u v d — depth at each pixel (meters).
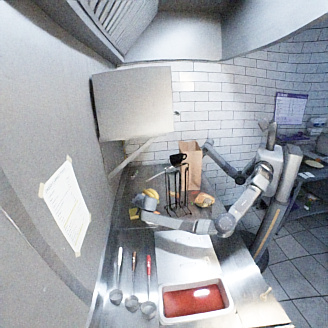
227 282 0.605
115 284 0.630
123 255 0.799
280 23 0.647
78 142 0.626
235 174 1.346
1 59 0.249
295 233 1.646
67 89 0.515
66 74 0.495
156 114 0.827
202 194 1.205
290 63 1.415
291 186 0.818
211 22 1.197
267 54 1.370
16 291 0.241
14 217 0.251
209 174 1.957
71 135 0.563
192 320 0.482
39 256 0.298
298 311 1.024
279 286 1.166
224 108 1.623
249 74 1.466
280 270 1.286
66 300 0.357
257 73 1.461
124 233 0.953
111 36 0.721
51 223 0.373
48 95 0.395
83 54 0.631
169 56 1.337
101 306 0.515
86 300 0.446
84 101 0.691
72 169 0.555
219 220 0.698
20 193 0.276
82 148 0.665
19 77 0.283
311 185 2.021
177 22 1.187
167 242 0.873
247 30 0.883
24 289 0.254
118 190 1.224
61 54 0.445
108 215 0.933
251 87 1.531
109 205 0.984
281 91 1.556
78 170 0.609
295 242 1.534
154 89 0.771
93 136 0.813
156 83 0.759
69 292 0.374
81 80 0.640
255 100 1.598
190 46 1.301
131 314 0.508
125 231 0.969
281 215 0.902
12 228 0.245
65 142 0.514
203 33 1.244
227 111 1.639
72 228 0.485
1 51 0.251
